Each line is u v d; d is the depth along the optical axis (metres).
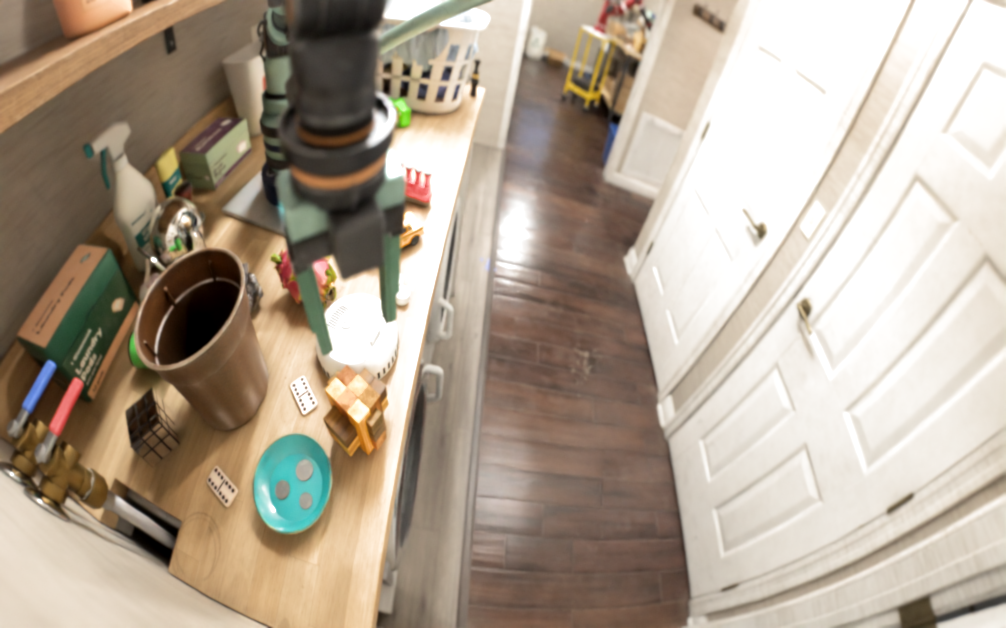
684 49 2.361
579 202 2.899
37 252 0.239
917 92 0.452
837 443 0.751
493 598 1.171
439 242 0.673
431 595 1.129
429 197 0.712
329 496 0.358
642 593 1.272
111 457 0.279
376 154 0.164
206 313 0.375
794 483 0.896
